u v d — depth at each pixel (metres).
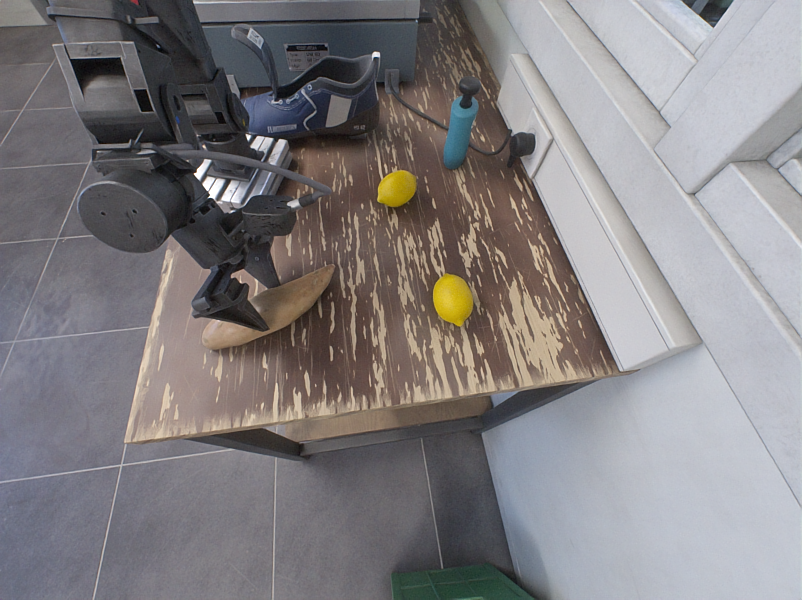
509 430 0.952
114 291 1.402
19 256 1.461
